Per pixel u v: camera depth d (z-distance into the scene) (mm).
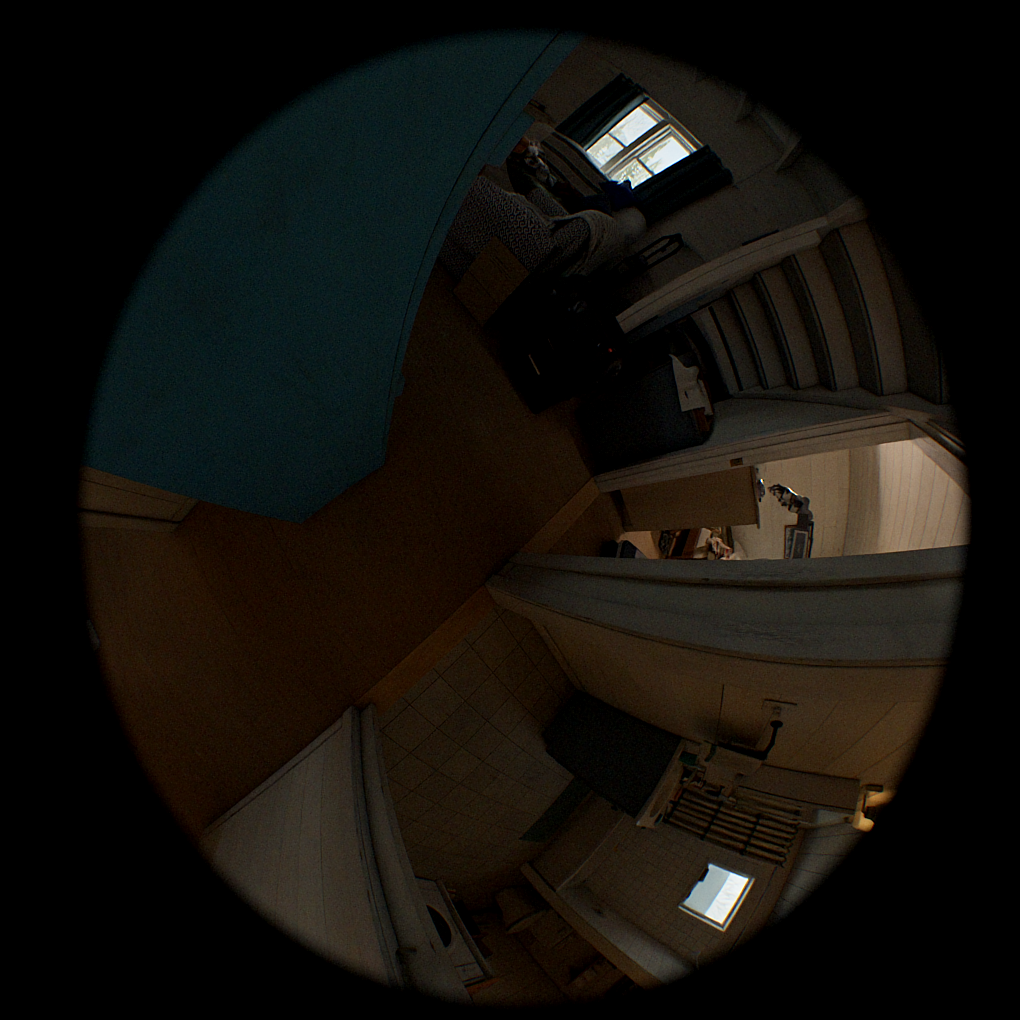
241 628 489
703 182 620
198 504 395
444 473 1075
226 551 485
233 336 77
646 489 1536
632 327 1010
